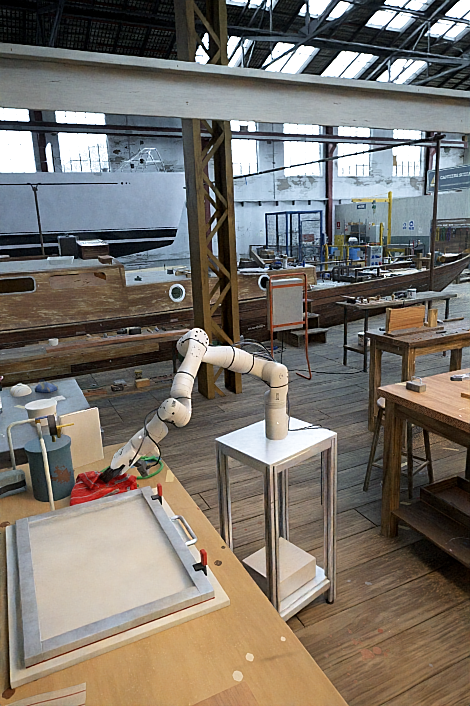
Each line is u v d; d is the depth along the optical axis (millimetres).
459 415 2234
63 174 13656
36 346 4631
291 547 2358
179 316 6934
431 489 2854
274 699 926
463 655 2021
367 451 3874
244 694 933
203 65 3010
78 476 1717
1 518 1571
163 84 2997
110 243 15630
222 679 972
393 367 6099
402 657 2025
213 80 3121
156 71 2965
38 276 6602
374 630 2166
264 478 1918
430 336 3792
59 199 13817
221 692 939
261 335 7844
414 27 18265
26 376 6155
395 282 9511
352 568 2563
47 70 2722
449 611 2252
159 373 6295
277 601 2044
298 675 974
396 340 3747
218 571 1282
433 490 2863
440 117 3949
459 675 1933
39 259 7393
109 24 15455
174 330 4921
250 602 1170
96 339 4623
